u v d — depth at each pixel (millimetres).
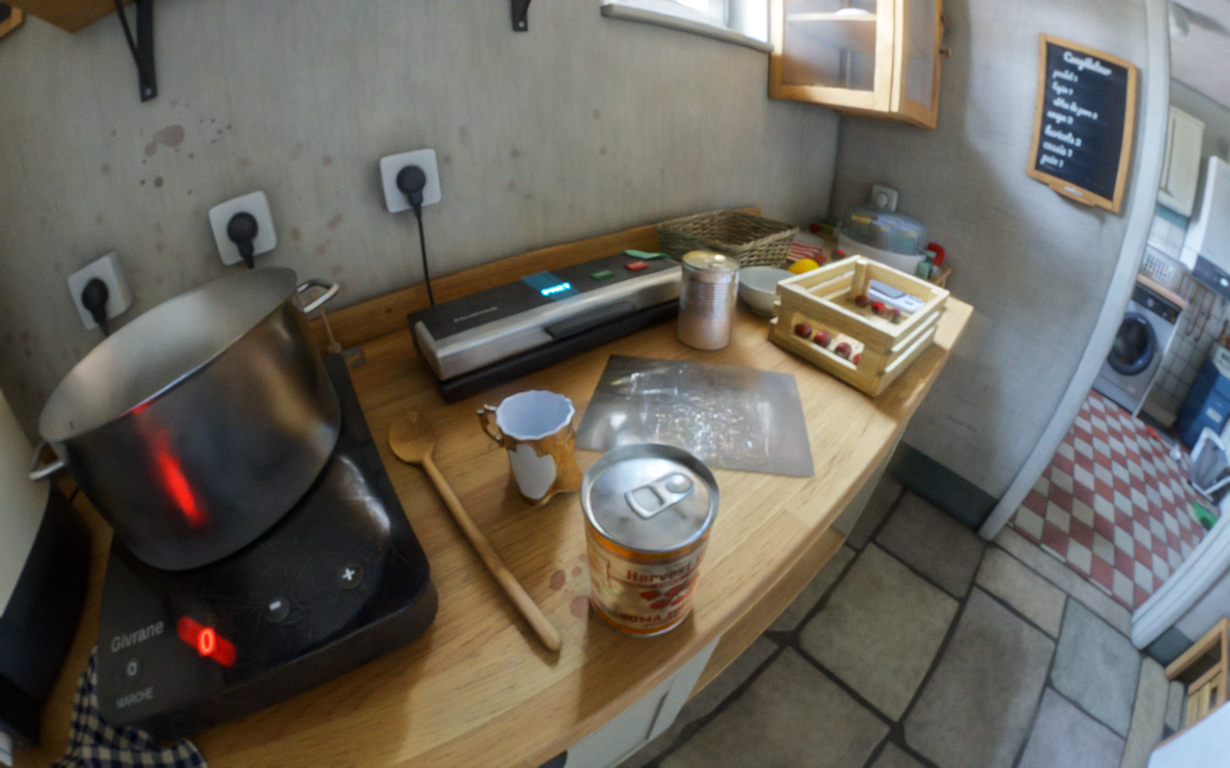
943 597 958
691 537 194
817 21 722
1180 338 1185
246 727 152
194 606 168
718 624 248
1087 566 835
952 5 655
